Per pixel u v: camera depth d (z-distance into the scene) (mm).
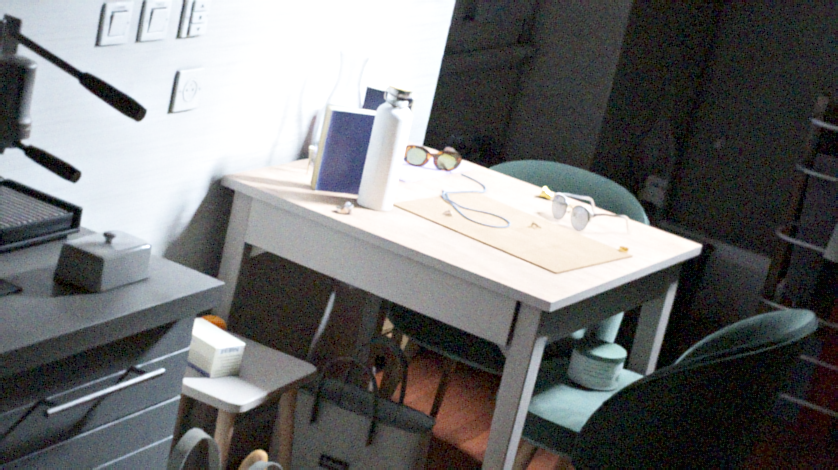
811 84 6269
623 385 4007
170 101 3631
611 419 3640
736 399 3609
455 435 4776
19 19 2710
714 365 3557
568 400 3848
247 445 4361
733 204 6467
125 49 3445
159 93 3589
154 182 3676
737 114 6409
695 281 5326
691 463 3653
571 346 4195
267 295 4233
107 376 2645
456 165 4263
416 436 4041
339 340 4635
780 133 6347
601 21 5685
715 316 5983
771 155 6375
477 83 5585
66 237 2815
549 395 3849
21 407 2485
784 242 5207
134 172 3603
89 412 2633
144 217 3686
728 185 6465
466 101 5559
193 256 3897
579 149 5787
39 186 3354
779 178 6374
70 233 2803
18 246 2701
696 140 6495
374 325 4539
